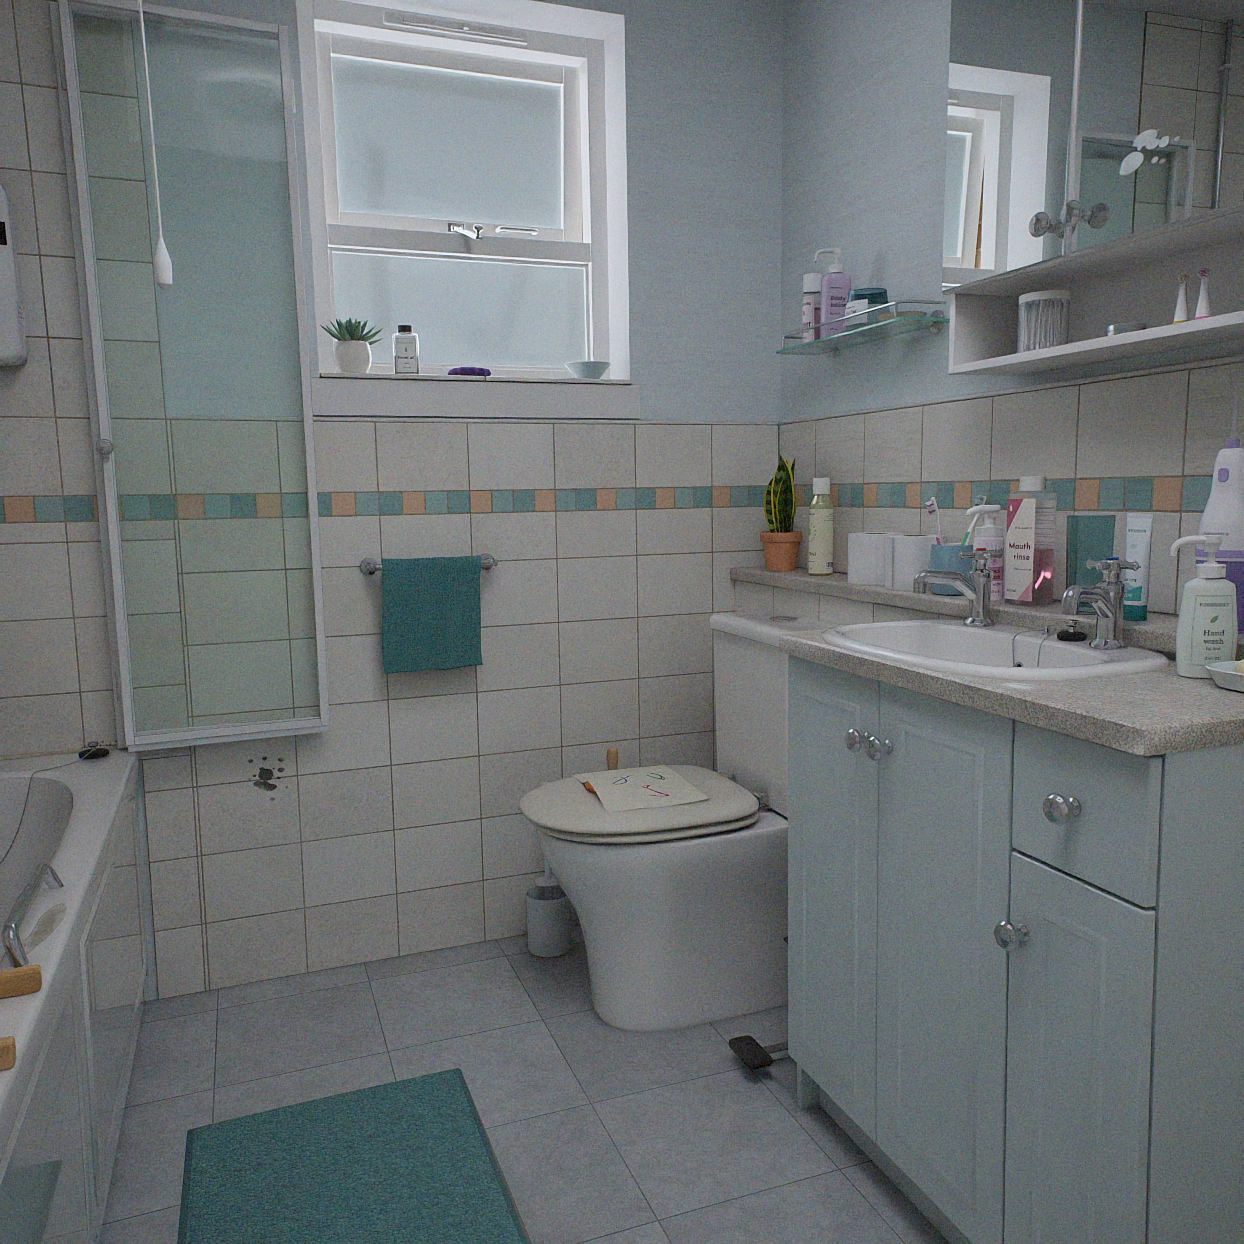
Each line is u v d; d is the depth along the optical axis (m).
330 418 2.186
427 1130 1.716
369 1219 1.514
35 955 1.167
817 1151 1.663
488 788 2.401
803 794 1.655
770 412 2.556
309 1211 1.534
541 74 2.462
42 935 1.218
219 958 2.234
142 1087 1.882
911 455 2.069
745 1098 1.805
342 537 2.223
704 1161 1.642
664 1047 1.971
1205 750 1.042
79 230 1.973
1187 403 1.476
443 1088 1.834
